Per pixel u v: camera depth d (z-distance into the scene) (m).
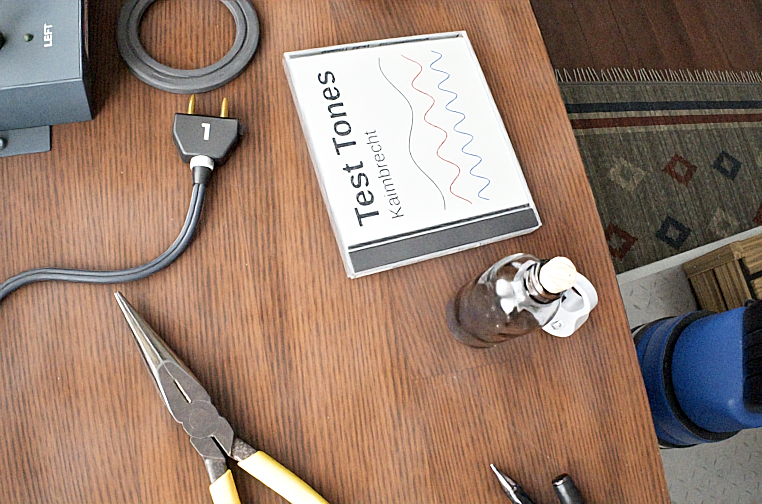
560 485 0.359
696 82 1.711
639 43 1.696
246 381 0.344
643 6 1.749
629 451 0.392
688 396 0.867
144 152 0.364
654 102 1.638
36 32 0.319
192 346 0.341
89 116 0.355
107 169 0.355
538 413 0.383
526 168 0.430
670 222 1.537
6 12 0.317
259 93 0.394
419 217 0.389
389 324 0.374
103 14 0.381
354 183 0.384
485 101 0.426
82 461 0.309
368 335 0.369
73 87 0.323
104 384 0.323
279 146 0.387
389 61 0.415
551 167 0.436
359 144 0.392
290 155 0.388
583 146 1.527
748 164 1.679
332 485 0.340
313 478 0.338
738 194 1.634
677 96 1.671
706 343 0.864
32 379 0.313
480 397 0.376
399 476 0.351
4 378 0.309
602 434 0.390
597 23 1.673
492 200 0.405
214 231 0.362
